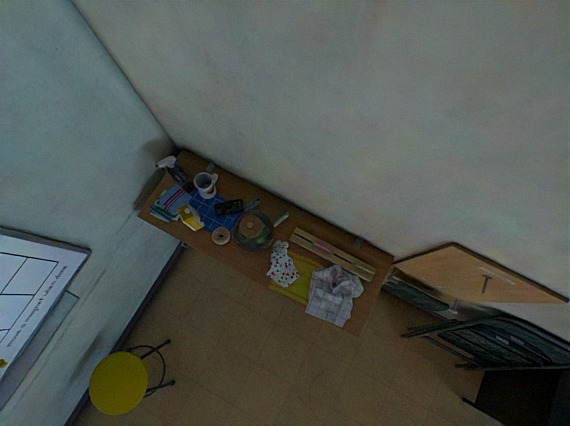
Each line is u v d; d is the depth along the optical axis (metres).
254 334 2.252
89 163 1.176
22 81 0.833
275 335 2.251
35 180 1.005
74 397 1.955
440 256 1.142
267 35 0.601
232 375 2.181
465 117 0.543
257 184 1.539
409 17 0.436
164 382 2.166
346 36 0.515
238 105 0.910
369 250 1.489
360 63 0.551
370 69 0.552
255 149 1.147
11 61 0.788
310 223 1.520
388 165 0.802
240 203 1.522
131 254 1.767
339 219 1.396
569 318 1.114
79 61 0.951
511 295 1.141
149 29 0.784
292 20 0.540
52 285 1.283
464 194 0.751
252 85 0.781
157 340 2.235
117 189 1.393
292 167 1.127
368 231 1.347
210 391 2.154
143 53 0.912
